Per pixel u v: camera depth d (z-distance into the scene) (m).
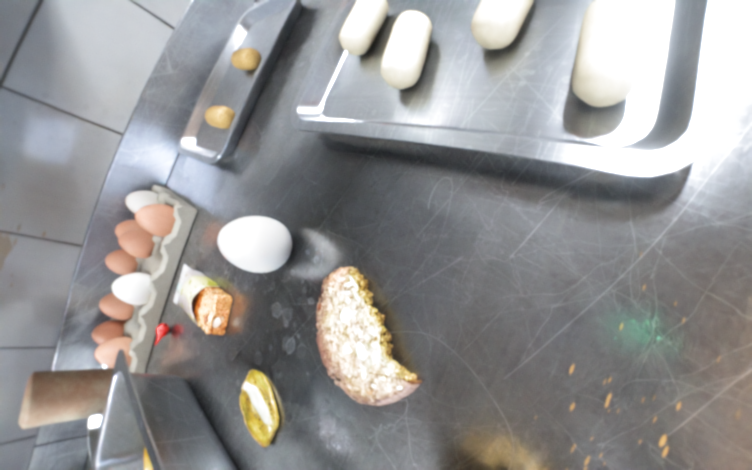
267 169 0.272
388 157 0.189
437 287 0.147
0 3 0.253
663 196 0.101
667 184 0.100
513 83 0.147
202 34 0.425
